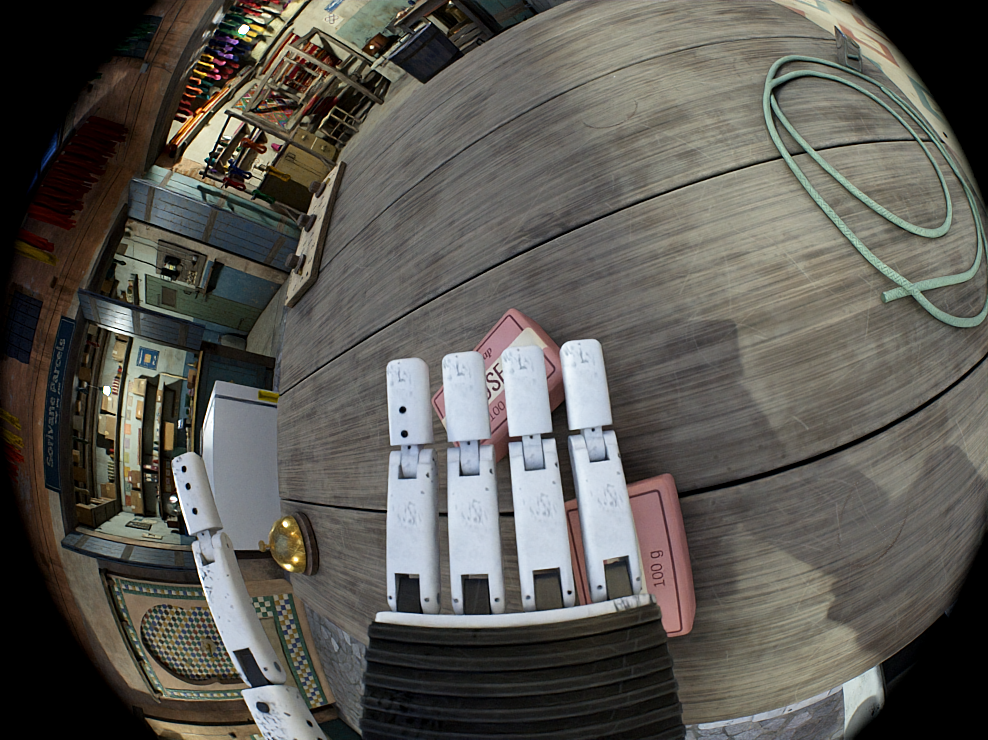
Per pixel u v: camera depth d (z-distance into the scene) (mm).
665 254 161
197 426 1957
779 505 105
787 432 111
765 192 127
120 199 1147
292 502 378
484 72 321
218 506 539
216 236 2217
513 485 96
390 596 77
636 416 157
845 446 94
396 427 104
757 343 127
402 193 340
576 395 103
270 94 2692
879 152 62
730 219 140
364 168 451
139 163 1201
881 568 52
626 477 154
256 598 1594
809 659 59
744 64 126
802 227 113
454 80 364
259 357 2685
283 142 2985
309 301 443
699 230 151
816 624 68
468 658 54
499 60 311
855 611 53
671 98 167
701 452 135
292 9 1470
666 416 148
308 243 476
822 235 105
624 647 52
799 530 95
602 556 80
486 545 85
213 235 2186
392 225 334
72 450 718
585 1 251
